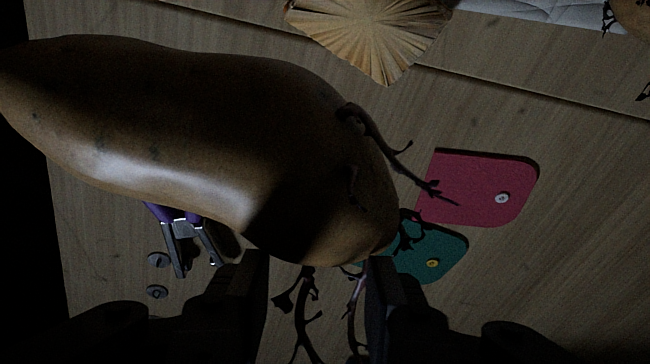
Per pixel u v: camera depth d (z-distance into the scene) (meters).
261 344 0.547
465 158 0.365
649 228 0.416
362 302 0.492
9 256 1.843
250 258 0.146
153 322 0.115
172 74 0.128
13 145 1.498
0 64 0.123
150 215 0.416
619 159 0.368
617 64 0.318
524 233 0.423
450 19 0.285
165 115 0.126
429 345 0.092
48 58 0.125
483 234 0.424
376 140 0.139
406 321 0.112
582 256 0.441
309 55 0.317
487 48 0.312
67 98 0.124
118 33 0.309
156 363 0.107
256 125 0.128
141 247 0.443
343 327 0.522
